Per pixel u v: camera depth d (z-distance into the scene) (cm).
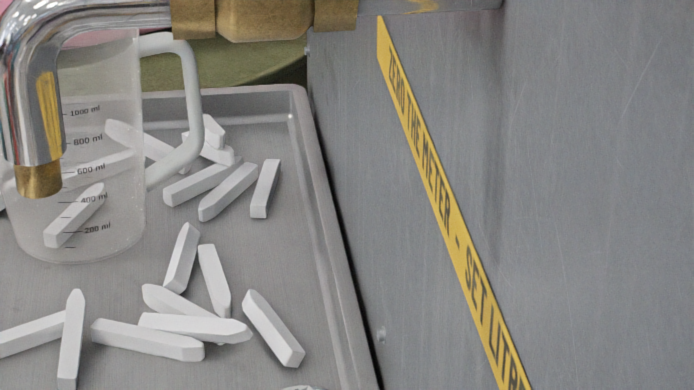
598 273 34.4
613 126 32.4
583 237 35.6
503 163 44.2
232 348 85.1
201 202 98.7
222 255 94.6
